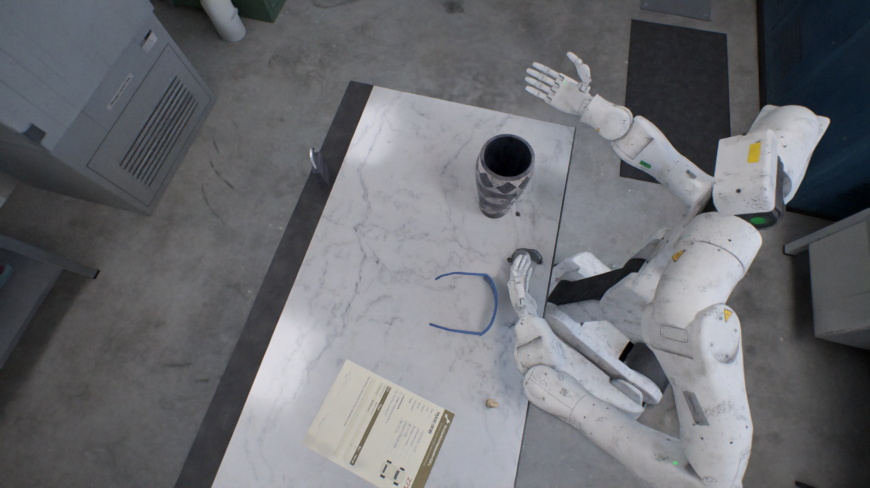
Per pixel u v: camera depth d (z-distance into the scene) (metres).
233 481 0.904
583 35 2.556
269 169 2.213
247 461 0.918
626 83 2.412
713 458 0.581
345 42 2.543
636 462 0.684
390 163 1.200
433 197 1.158
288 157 2.240
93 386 1.812
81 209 2.130
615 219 2.097
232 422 0.949
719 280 0.586
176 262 2.022
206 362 1.847
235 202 2.141
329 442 0.930
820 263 1.791
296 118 2.335
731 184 0.586
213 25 2.600
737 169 0.592
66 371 1.836
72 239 2.069
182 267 2.012
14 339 1.699
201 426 0.946
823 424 1.744
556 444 1.720
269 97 2.390
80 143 1.668
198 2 2.598
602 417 0.746
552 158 1.204
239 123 2.324
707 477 0.593
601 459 1.699
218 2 2.321
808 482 1.666
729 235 0.606
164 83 1.996
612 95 2.385
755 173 0.570
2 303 1.746
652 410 1.767
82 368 1.840
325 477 0.906
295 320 1.033
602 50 2.511
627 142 1.003
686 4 2.636
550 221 1.130
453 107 1.272
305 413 0.954
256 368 0.992
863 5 1.751
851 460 1.694
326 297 1.054
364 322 1.030
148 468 1.694
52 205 2.139
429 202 1.153
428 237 1.114
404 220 1.133
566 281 1.469
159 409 1.776
